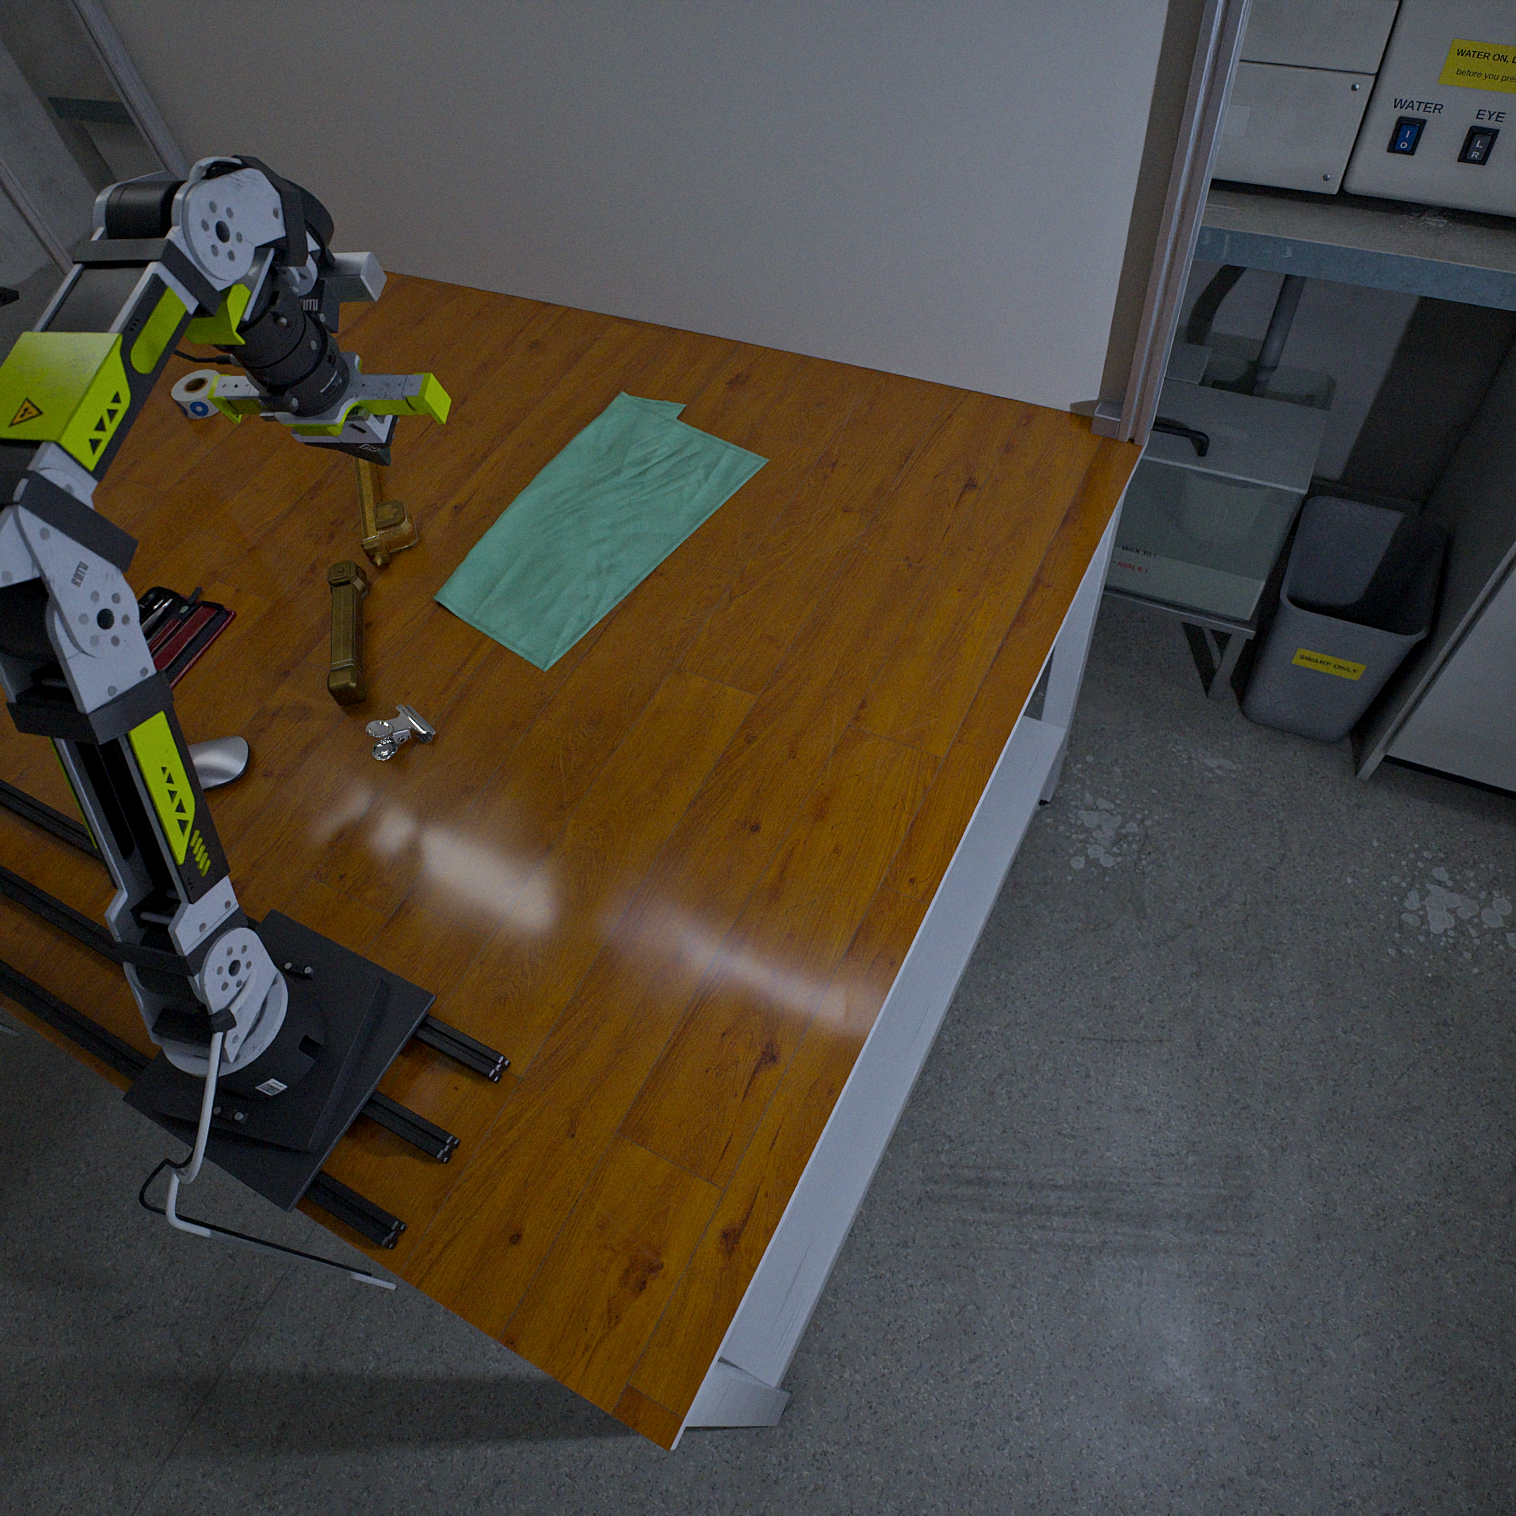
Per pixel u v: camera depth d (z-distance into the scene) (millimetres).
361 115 1277
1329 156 1009
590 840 910
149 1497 1311
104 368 532
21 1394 1397
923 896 843
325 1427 1336
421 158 1289
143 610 1136
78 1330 1437
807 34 946
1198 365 1553
